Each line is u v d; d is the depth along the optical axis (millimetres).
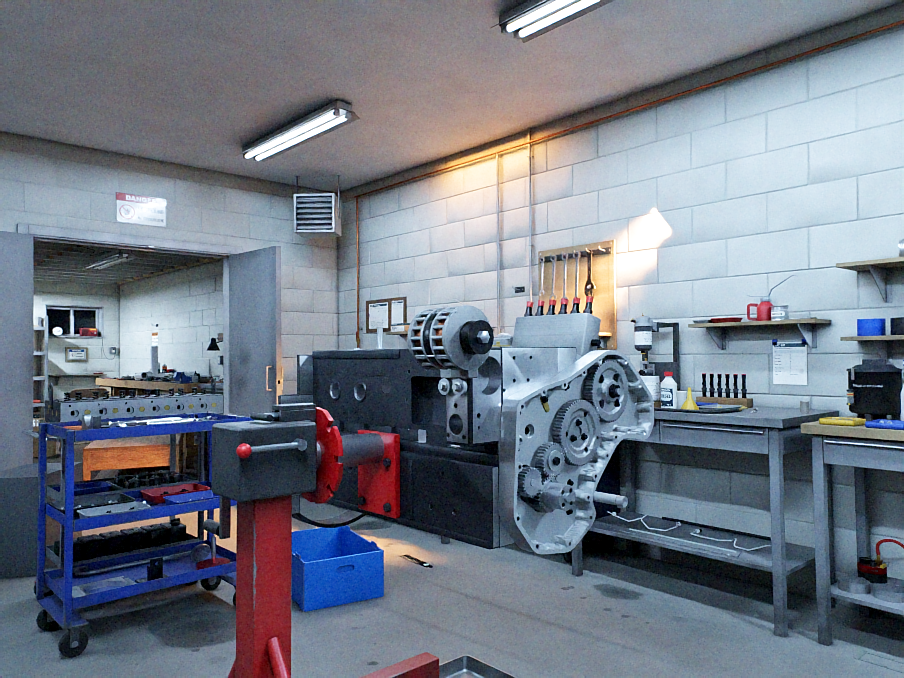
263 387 5388
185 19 3184
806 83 3401
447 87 3978
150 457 5800
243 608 1521
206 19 3183
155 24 3233
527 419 1540
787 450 2971
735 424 3021
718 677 2549
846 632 2964
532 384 1565
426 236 5530
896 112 3122
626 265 4142
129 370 10883
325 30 3285
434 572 3766
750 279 3590
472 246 5141
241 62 3636
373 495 1759
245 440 1445
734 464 3648
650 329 3747
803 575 3398
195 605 3323
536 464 1547
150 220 5379
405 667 2241
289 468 1511
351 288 6322
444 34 3330
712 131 3751
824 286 3330
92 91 4038
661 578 3649
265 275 5379
